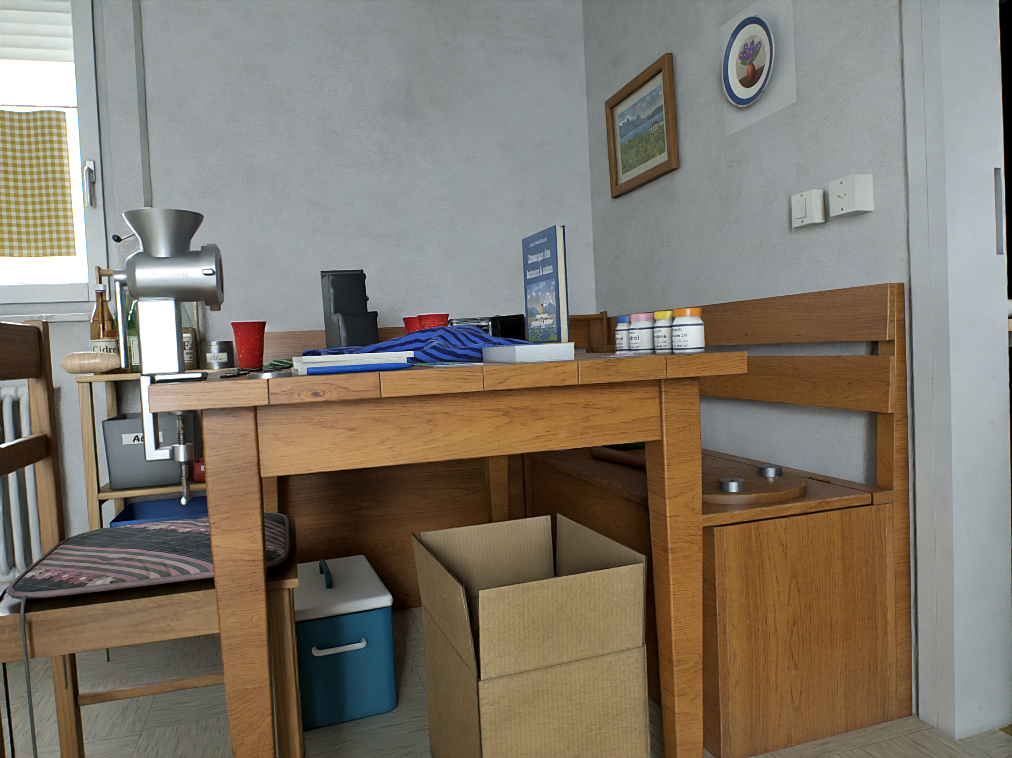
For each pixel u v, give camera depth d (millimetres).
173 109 2376
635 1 2376
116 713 1609
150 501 2355
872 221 1480
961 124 1303
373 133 2567
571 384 989
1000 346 1345
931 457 1361
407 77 2596
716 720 1320
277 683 1041
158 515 2362
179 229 910
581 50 2786
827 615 1369
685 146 2143
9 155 2301
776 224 1771
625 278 2573
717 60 1960
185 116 2387
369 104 2560
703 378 2031
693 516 1108
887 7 1406
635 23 2385
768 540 1325
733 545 1303
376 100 2567
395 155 2592
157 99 2361
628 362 1012
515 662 1071
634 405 1081
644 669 1149
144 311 913
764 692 1332
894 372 1399
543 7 2737
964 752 1301
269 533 1198
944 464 1334
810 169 1644
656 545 1136
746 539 1311
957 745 1325
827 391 1561
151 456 923
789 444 1774
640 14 2349
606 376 1003
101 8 2366
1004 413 1353
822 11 1574
